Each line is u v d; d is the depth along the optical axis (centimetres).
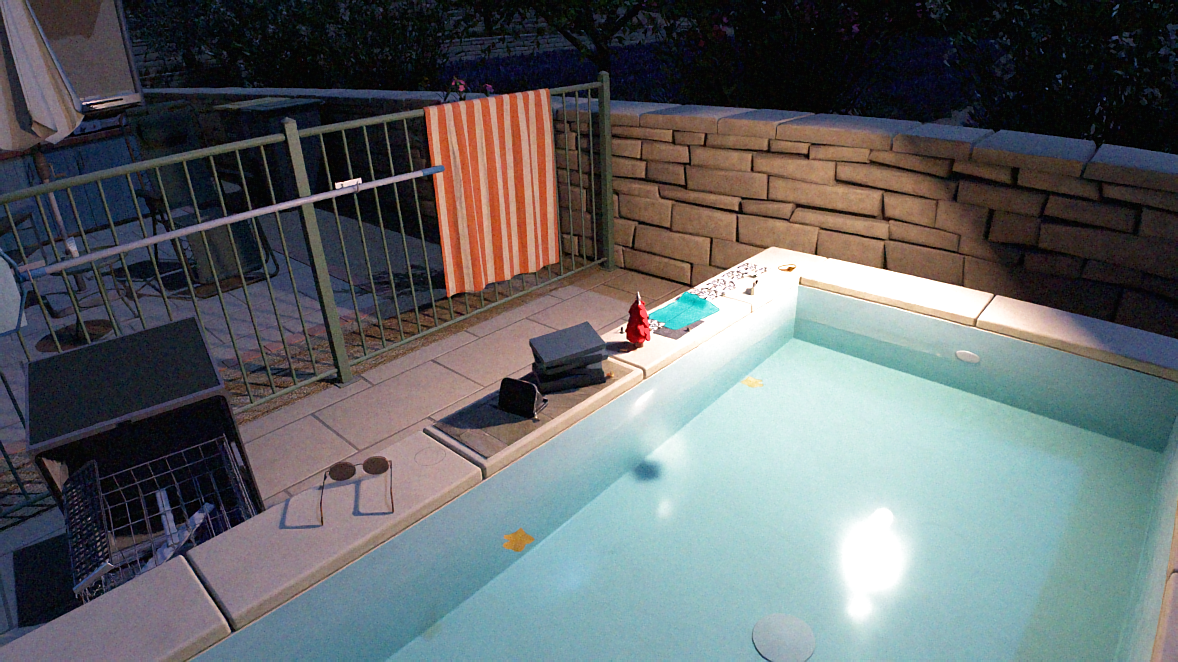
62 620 111.1
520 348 318.5
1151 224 217.2
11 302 191.6
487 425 165.0
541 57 2011.2
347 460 242.7
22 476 238.5
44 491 229.8
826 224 307.6
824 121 305.2
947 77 986.4
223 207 237.9
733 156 329.3
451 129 298.9
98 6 571.2
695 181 350.2
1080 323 199.2
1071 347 189.4
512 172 333.6
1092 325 197.4
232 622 113.5
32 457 144.1
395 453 156.7
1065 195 238.0
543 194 352.9
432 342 329.7
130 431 197.0
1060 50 355.2
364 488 145.2
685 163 358.0
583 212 418.1
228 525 160.6
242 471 167.3
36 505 222.2
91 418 153.6
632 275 399.6
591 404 173.7
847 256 306.7
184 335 183.9
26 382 162.0
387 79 845.1
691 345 203.2
